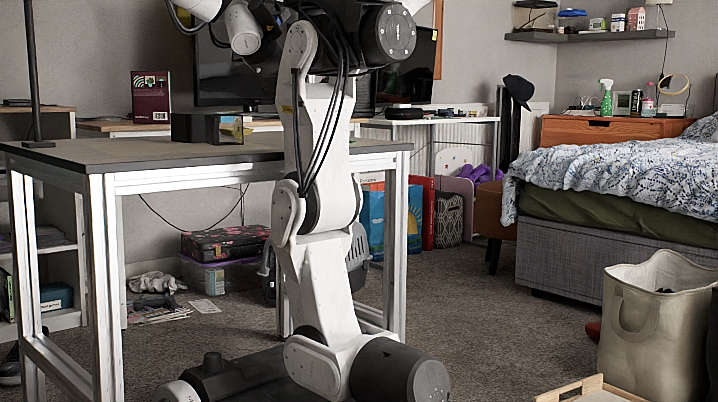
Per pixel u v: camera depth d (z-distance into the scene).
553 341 2.458
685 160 2.458
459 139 4.244
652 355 1.937
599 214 2.635
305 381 1.519
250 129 2.130
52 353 1.763
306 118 1.490
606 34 4.409
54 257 2.740
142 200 3.091
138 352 2.326
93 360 1.445
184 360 2.261
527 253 2.926
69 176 1.445
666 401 1.935
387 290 1.976
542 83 4.897
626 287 1.973
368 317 2.050
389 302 1.987
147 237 3.130
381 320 2.007
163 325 2.584
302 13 1.440
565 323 2.646
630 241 2.570
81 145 1.733
